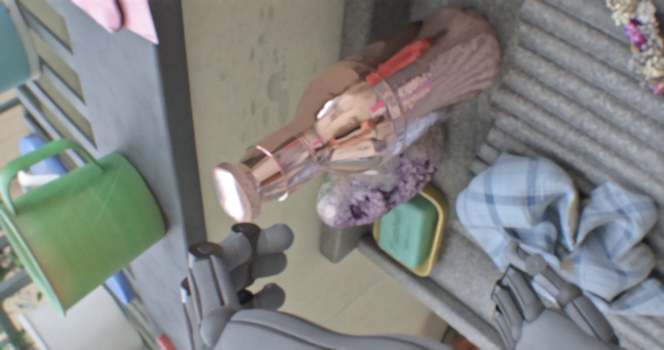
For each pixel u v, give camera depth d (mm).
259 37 452
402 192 552
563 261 491
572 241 474
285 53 486
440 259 684
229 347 168
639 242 462
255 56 461
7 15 545
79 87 3518
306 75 525
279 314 170
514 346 375
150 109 419
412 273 717
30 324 859
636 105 417
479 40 453
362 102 387
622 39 403
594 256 471
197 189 481
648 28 367
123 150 510
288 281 743
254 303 242
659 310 476
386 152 404
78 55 479
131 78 417
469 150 567
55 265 447
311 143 379
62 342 853
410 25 455
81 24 440
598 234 488
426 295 701
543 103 479
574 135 472
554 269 371
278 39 469
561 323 345
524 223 491
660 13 371
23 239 436
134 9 357
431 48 427
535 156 512
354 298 978
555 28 437
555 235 514
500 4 462
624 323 525
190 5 383
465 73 440
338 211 514
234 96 469
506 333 390
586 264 468
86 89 505
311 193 657
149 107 418
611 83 424
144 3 344
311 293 822
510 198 488
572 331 340
